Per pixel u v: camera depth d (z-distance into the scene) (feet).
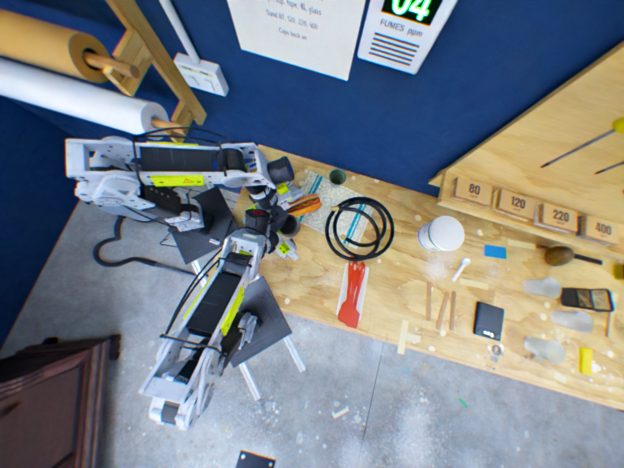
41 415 3.473
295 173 2.817
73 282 5.115
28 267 4.842
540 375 2.536
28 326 4.887
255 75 1.776
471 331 2.582
